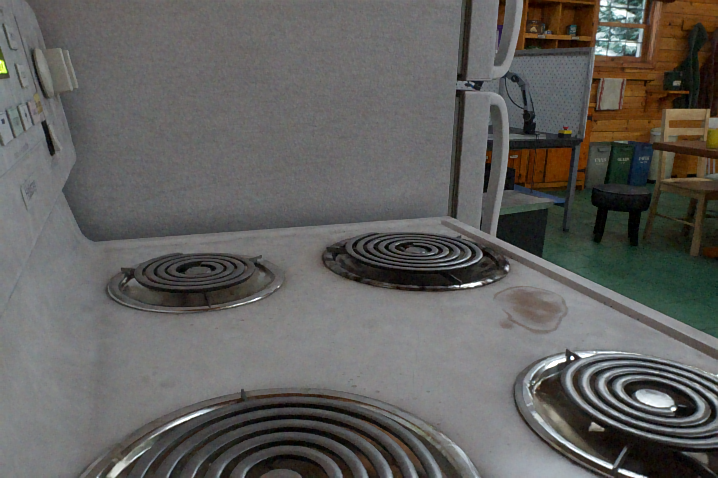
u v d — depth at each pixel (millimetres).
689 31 6735
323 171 930
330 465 345
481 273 779
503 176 1087
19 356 386
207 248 804
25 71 510
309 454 354
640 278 3533
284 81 870
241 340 534
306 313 597
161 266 682
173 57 807
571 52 4407
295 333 551
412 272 694
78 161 800
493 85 5239
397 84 935
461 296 653
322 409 411
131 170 827
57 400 413
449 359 508
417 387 461
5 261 311
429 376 478
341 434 375
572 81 4420
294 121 892
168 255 723
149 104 812
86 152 800
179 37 803
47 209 467
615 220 4959
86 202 817
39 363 420
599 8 6193
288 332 553
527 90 4178
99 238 836
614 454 430
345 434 375
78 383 449
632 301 634
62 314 531
